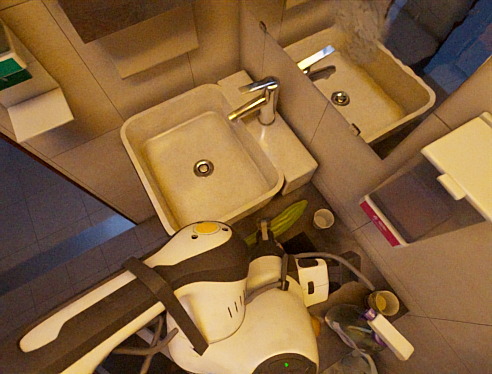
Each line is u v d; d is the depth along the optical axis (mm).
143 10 504
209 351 292
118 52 619
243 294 314
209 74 874
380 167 534
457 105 348
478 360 555
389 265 681
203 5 671
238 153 868
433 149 305
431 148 305
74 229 1567
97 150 903
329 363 663
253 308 325
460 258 466
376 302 675
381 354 1048
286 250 766
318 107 622
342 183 690
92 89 708
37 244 1540
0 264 1503
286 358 262
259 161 810
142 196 1321
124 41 605
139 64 671
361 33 413
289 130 774
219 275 276
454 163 297
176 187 830
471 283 472
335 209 796
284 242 774
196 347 280
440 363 693
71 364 192
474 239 423
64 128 765
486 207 278
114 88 739
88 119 781
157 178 842
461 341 574
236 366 276
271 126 780
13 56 471
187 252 278
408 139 442
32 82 608
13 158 1753
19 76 537
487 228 394
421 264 568
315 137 698
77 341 196
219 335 298
